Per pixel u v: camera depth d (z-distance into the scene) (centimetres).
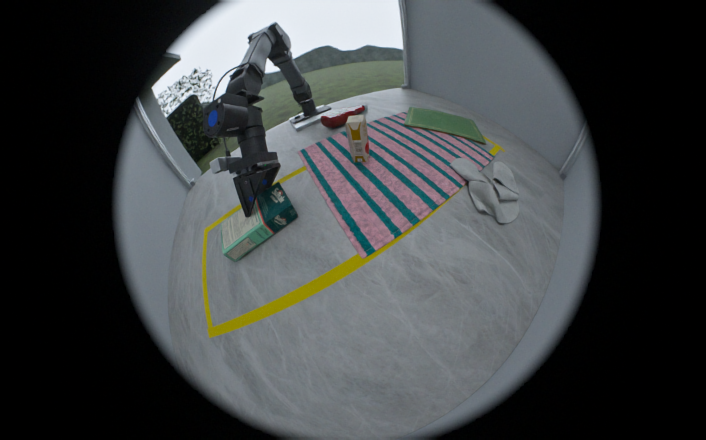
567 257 9.4
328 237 26.4
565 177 21.5
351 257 23.7
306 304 19.8
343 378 12.3
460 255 20.8
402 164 34.5
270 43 20.5
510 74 26.8
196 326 14.9
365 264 22.8
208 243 28.7
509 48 18.2
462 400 5.9
